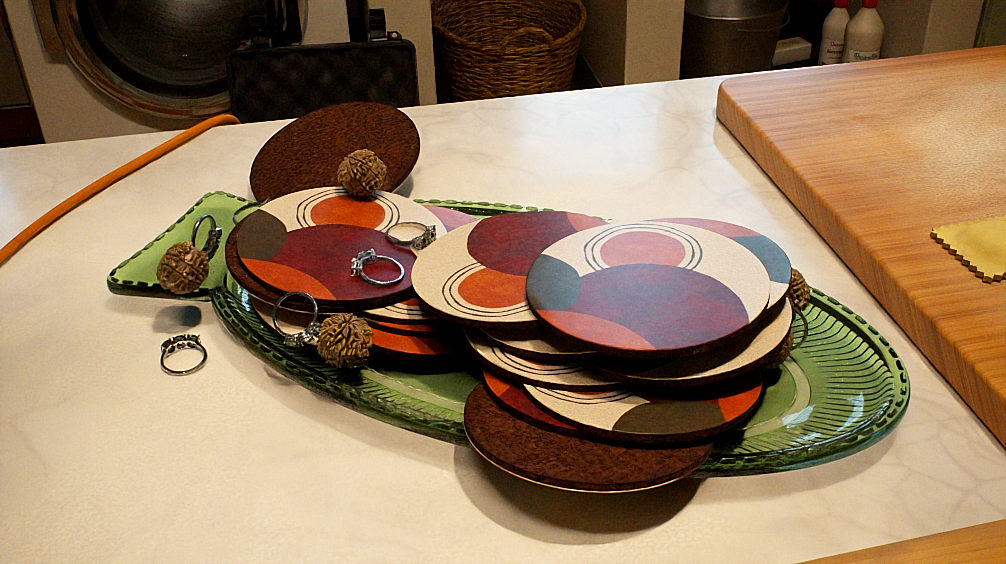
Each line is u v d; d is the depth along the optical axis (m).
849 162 0.560
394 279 0.462
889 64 0.661
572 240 0.452
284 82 1.944
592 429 0.384
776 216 0.556
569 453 0.379
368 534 0.385
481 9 2.564
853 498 0.393
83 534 0.388
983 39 2.310
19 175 0.613
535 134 0.639
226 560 0.377
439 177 0.599
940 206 0.522
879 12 2.461
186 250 0.467
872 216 0.516
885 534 0.379
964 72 0.649
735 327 0.391
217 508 0.397
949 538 0.310
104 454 0.422
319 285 0.454
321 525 0.389
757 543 0.377
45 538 0.387
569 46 2.271
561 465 0.372
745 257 0.432
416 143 0.576
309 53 1.939
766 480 0.402
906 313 0.467
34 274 0.528
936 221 0.511
